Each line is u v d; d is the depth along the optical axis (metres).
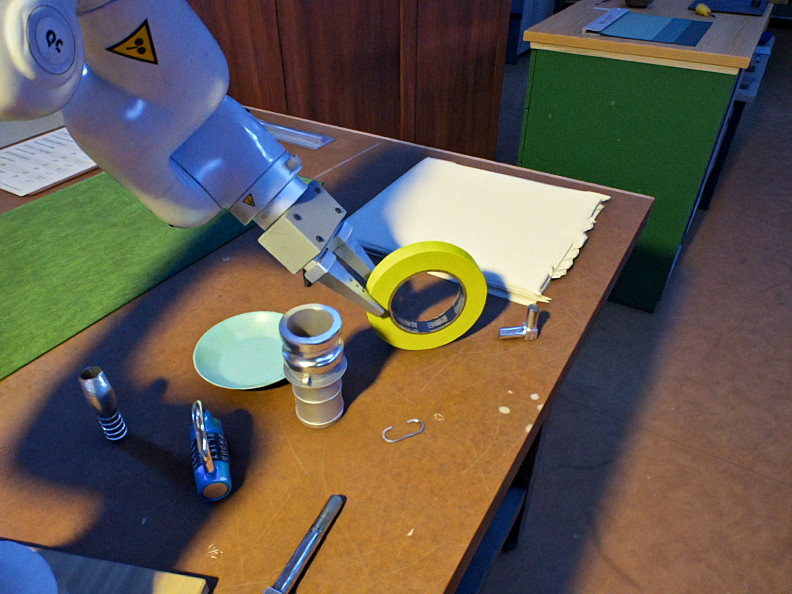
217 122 0.484
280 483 0.488
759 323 2.072
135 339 0.638
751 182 2.994
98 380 0.478
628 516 1.460
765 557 1.371
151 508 0.469
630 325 2.066
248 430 0.534
